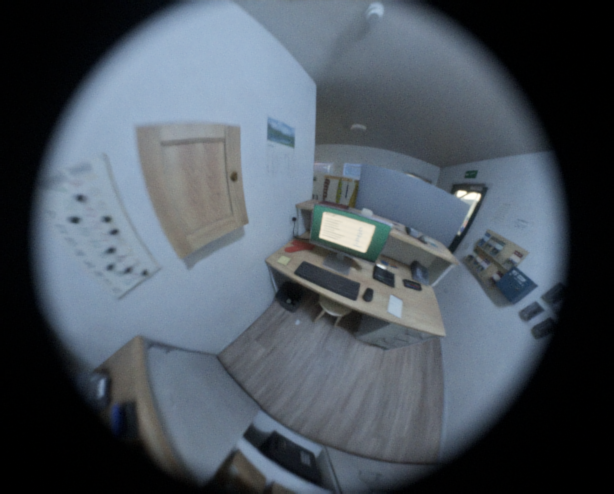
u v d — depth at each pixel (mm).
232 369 432
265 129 394
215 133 185
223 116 201
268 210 698
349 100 515
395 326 380
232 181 337
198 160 197
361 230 551
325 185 3062
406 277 592
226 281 558
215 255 460
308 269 703
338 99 543
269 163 541
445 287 636
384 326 441
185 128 101
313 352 686
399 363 363
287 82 243
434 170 1013
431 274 492
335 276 655
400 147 1157
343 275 681
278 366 551
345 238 627
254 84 164
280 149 550
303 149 724
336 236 655
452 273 580
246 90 170
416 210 613
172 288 257
